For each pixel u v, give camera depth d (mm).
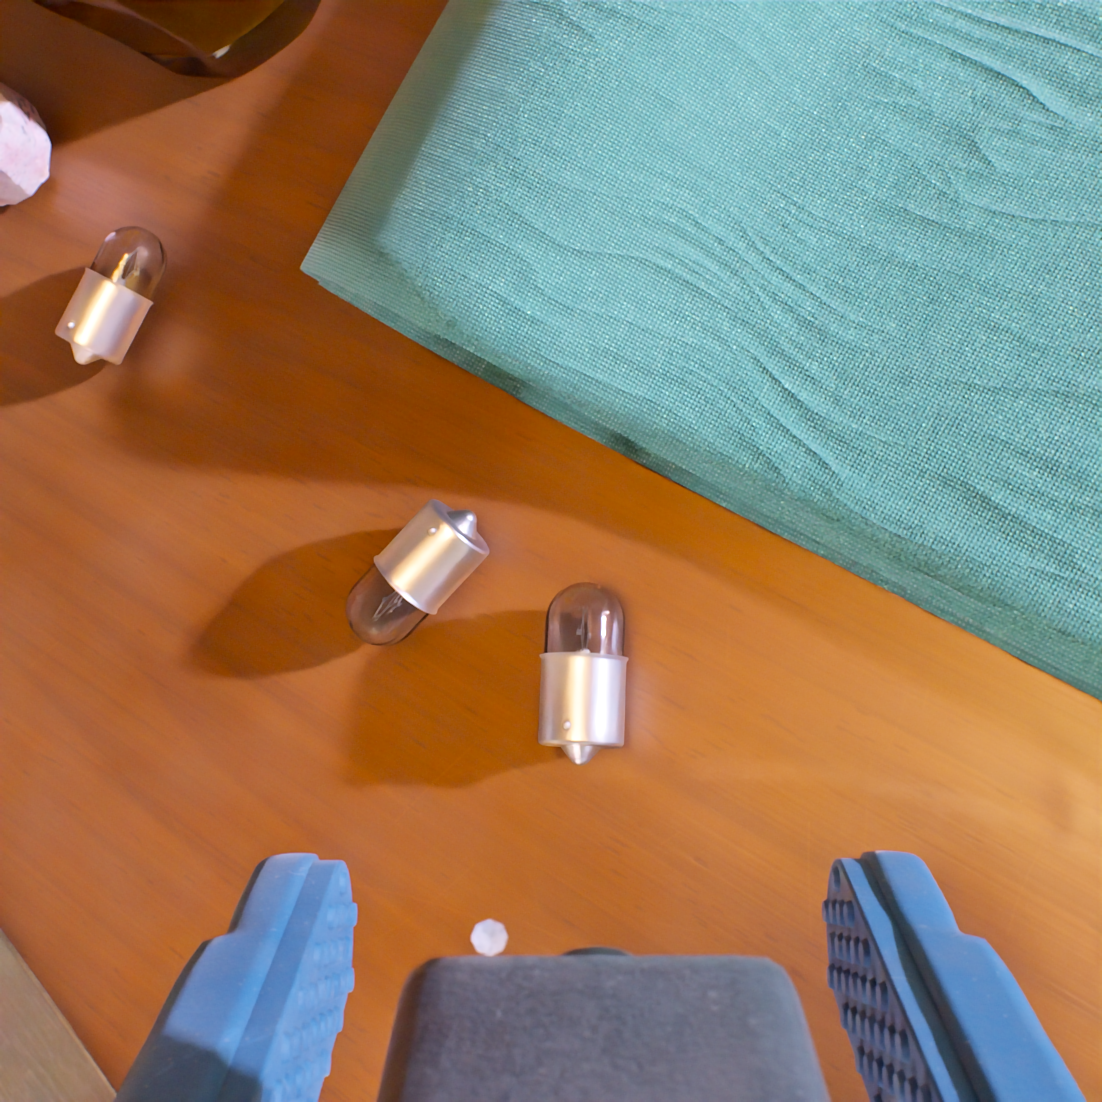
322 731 281
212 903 283
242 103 317
